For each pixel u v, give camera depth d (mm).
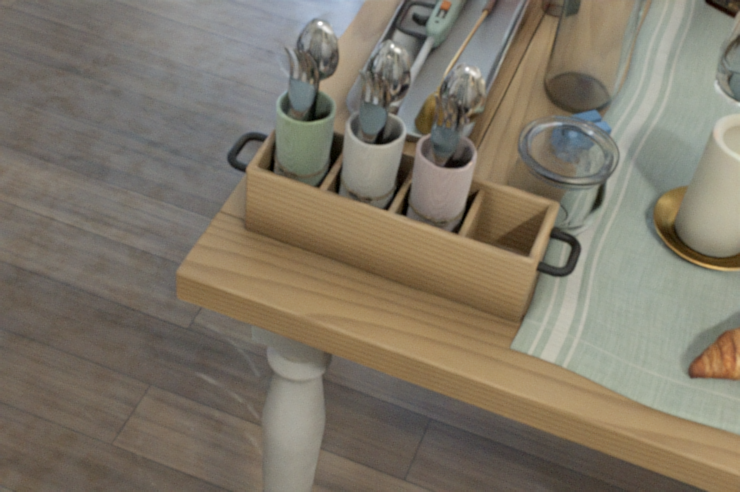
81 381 1851
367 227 1005
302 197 1009
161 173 2192
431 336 1000
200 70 2411
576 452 1848
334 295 1021
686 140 1212
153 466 1757
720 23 1363
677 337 1025
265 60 2455
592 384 981
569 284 1055
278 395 1276
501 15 1328
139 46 2446
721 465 937
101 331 1923
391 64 945
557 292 1047
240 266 1034
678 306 1050
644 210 1133
